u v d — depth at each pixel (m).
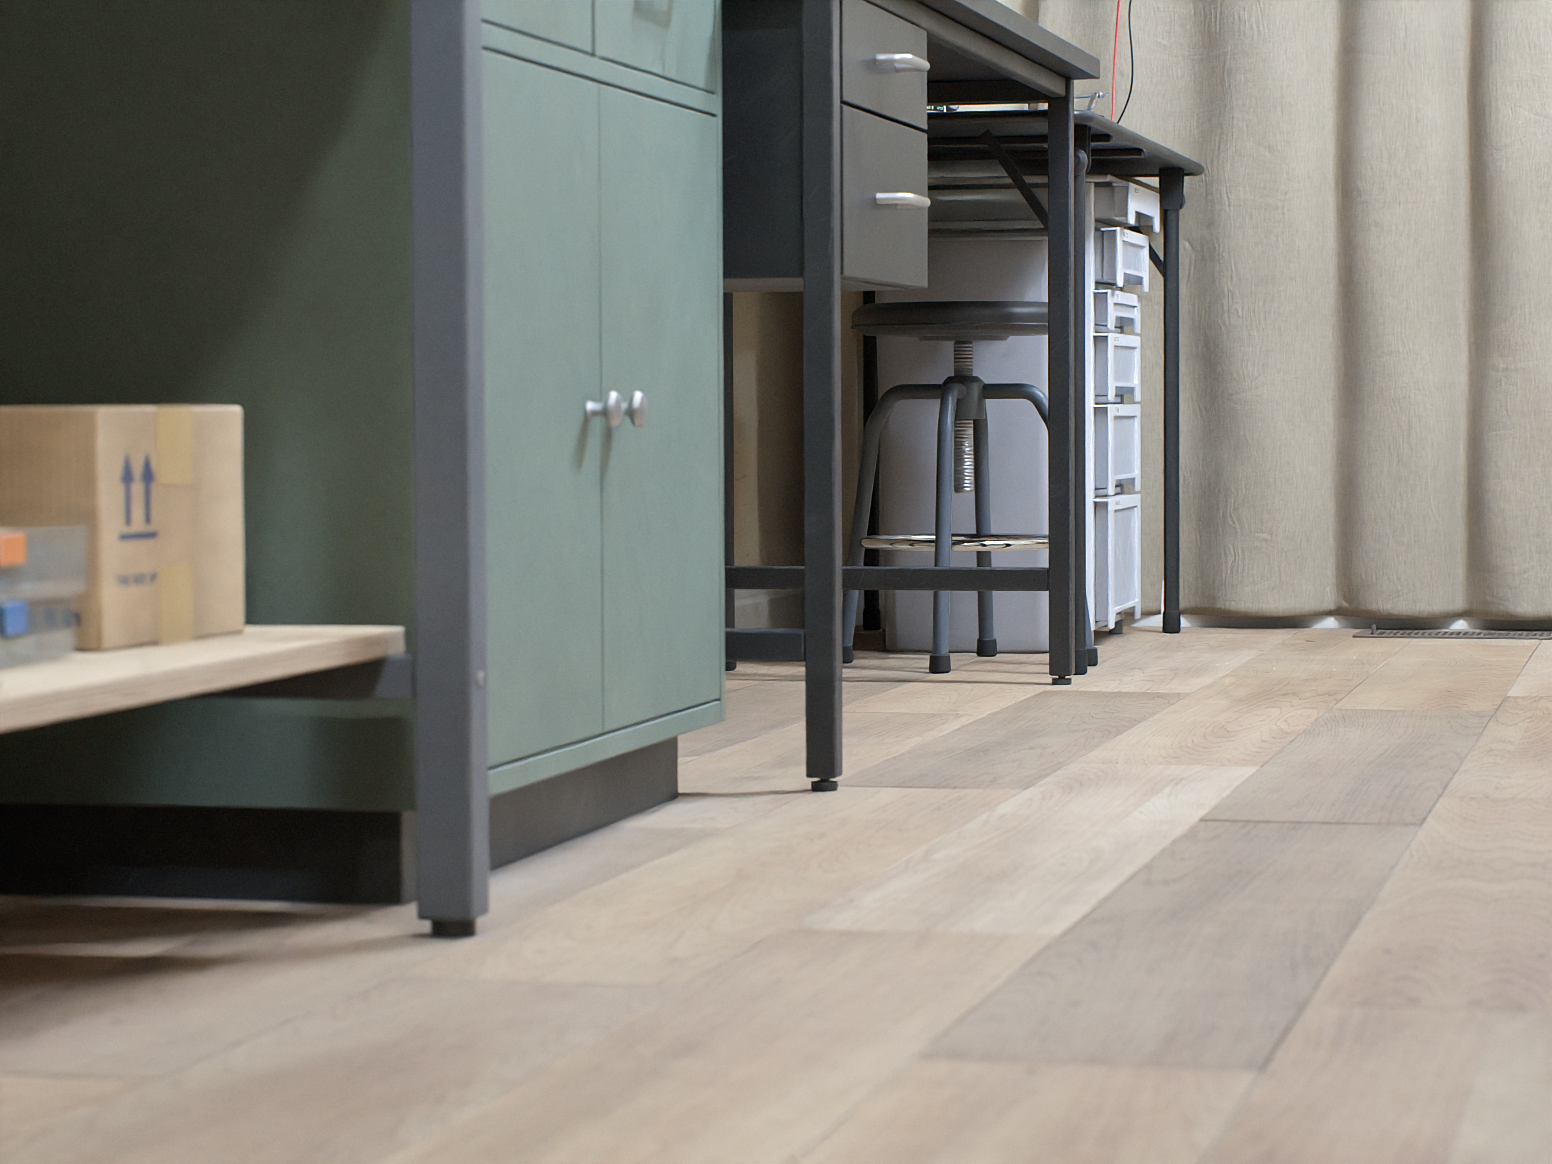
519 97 2.849
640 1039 2.138
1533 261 5.869
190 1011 2.246
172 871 2.764
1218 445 6.038
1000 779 3.617
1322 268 6.010
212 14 2.706
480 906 2.559
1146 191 5.745
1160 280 6.086
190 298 2.720
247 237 2.707
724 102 3.544
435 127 2.523
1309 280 5.994
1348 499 5.999
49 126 2.740
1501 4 5.871
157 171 2.721
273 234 2.702
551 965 2.424
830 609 3.501
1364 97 5.940
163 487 2.405
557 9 2.949
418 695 2.544
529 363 2.877
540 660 2.908
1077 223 4.987
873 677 4.991
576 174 2.995
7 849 2.794
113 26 2.725
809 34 3.481
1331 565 6.036
